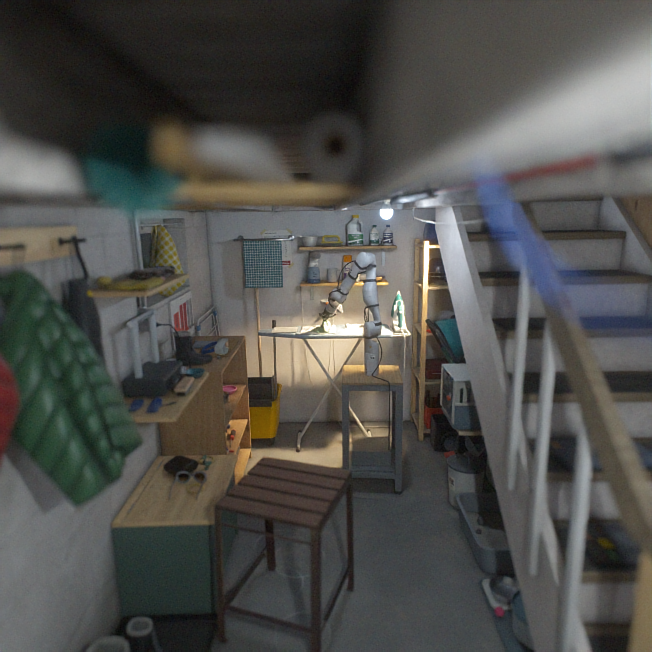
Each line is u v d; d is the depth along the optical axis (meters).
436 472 3.302
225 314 3.923
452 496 2.904
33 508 1.522
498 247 2.582
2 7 0.539
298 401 4.090
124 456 1.527
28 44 0.582
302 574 2.389
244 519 2.824
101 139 0.643
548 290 1.431
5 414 1.155
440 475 3.264
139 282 1.864
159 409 2.026
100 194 0.677
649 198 2.432
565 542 1.683
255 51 0.838
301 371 4.033
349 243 3.679
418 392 4.080
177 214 3.027
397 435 2.963
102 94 0.772
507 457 1.812
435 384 4.066
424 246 3.440
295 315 3.929
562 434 2.007
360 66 0.865
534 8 0.156
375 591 2.277
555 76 0.144
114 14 0.686
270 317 3.931
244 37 0.774
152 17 0.696
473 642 2.008
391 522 2.776
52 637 1.626
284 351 3.994
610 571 1.554
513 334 2.148
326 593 2.269
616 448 1.112
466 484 2.824
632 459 1.092
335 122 0.749
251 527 2.751
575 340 1.290
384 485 3.152
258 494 1.968
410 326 3.956
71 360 1.325
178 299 2.969
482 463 2.864
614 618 1.607
